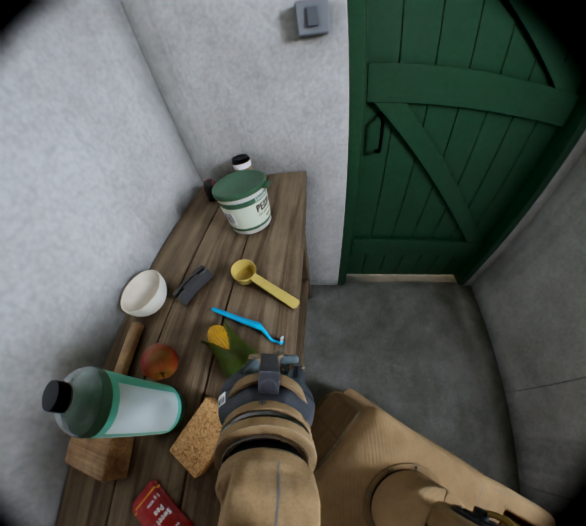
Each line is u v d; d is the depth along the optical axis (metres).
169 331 0.393
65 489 0.208
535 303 0.614
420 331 1.040
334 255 1.078
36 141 0.216
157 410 0.233
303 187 0.617
